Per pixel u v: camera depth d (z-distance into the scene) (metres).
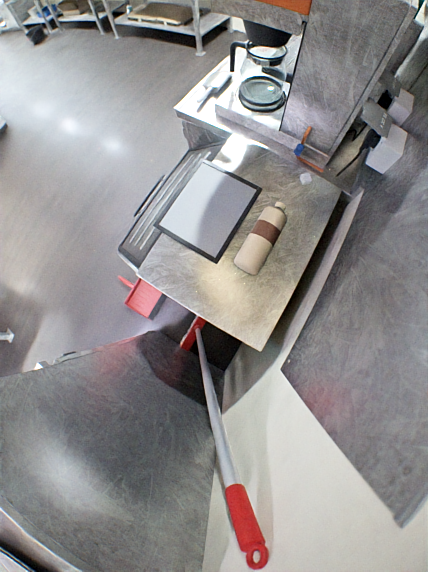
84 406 0.404
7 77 2.102
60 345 1.347
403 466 0.104
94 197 1.614
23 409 0.275
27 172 1.674
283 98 0.689
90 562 0.093
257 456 0.313
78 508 0.171
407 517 0.066
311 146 0.638
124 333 1.390
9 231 1.537
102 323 1.400
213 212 0.612
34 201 1.604
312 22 0.324
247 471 0.302
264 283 0.576
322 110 0.507
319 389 0.288
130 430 0.424
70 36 2.260
